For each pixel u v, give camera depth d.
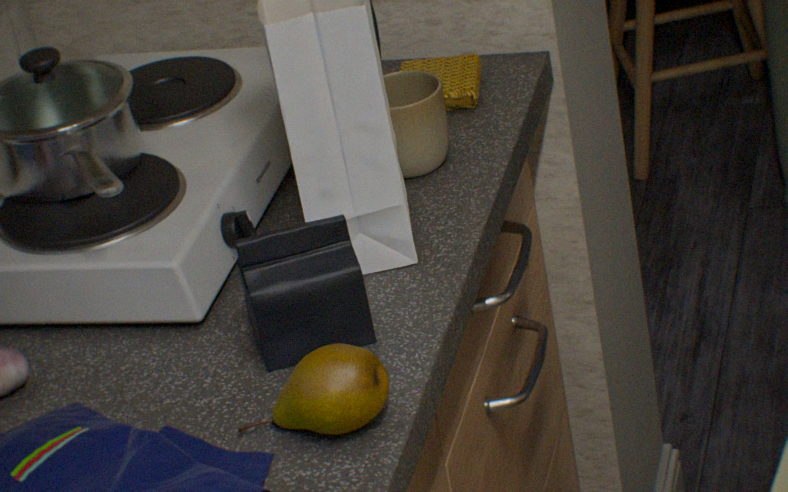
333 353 1.775
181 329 2.000
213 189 2.070
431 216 2.105
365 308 1.902
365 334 1.914
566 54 2.428
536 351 2.290
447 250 2.042
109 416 1.892
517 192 2.393
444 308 1.952
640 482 2.818
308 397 1.765
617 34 4.131
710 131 4.099
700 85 4.273
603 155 2.630
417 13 2.400
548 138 2.446
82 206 2.069
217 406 1.876
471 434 2.160
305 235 1.888
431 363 1.877
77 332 2.029
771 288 3.584
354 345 1.917
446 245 2.051
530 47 2.390
